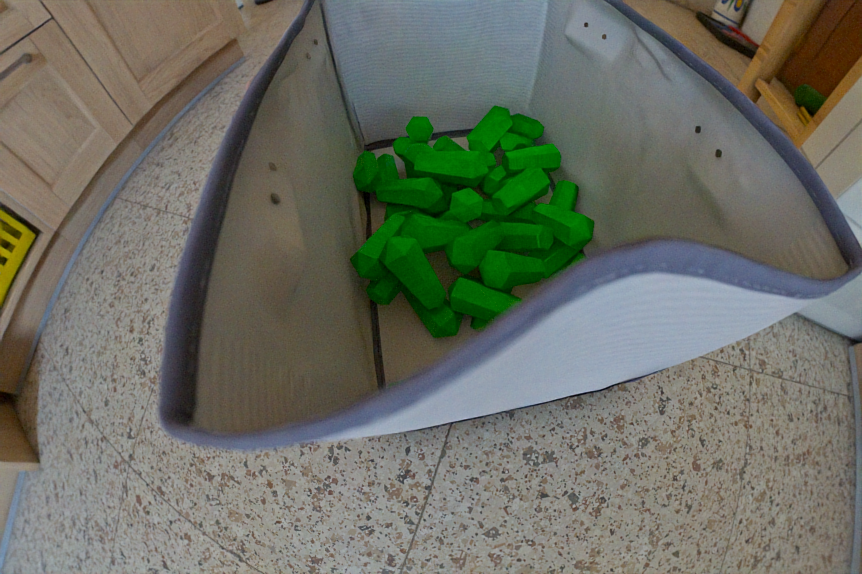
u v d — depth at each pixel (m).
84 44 0.252
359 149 0.442
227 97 0.622
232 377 0.085
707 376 0.304
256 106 0.111
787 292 0.066
